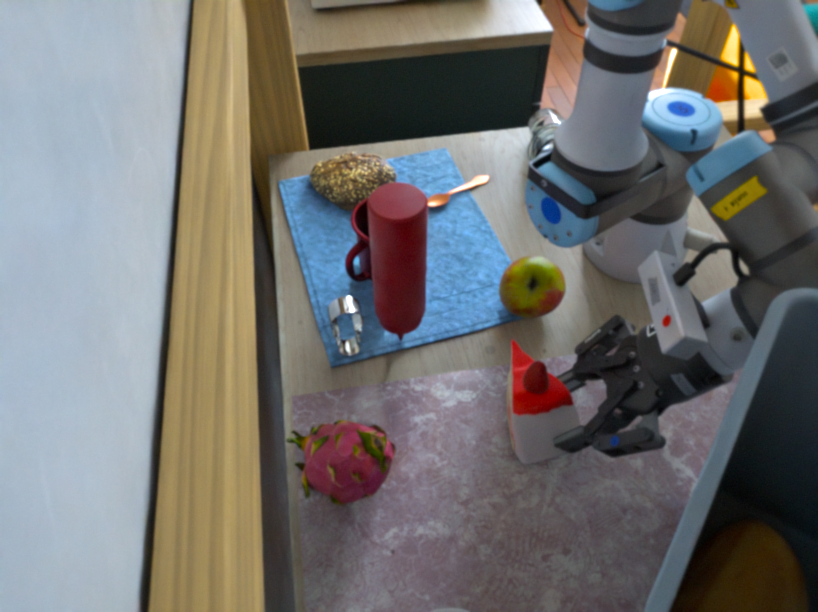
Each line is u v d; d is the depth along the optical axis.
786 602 0.487
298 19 1.174
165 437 0.354
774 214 0.500
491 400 0.715
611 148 0.623
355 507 0.639
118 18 0.403
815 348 0.487
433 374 0.739
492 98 1.230
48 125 0.275
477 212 0.904
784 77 0.550
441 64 1.159
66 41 0.309
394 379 0.735
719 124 0.694
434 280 0.824
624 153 0.627
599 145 0.623
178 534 0.320
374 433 0.590
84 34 0.336
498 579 0.596
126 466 0.312
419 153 0.987
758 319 0.519
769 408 0.546
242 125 0.613
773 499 0.609
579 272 0.838
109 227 0.334
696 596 0.502
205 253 0.441
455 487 0.652
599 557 0.608
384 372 0.741
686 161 0.705
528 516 0.633
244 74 0.700
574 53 2.587
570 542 0.617
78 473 0.258
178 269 0.432
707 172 0.519
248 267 0.517
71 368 0.265
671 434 0.689
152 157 0.440
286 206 0.913
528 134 1.023
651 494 0.647
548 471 0.663
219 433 0.355
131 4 0.439
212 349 0.391
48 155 0.270
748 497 0.627
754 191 0.503
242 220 0.519
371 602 0.583
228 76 0.580
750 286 0.530
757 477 0.603
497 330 0.779
